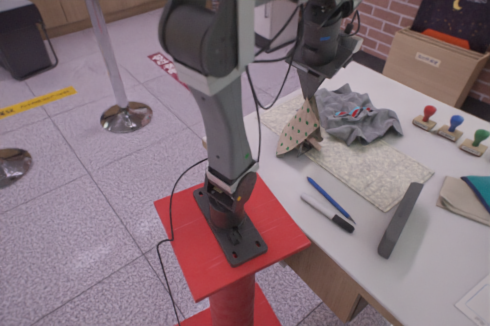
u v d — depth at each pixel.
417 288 0.624
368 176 0.803
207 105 0.467
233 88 0.447
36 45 2.506
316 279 0.760
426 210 0.740
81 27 3.069
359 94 1.004
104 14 3.125
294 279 1.436
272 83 2.466
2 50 2.381
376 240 0.690
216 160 0.559
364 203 0.754
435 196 0.765
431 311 0.597
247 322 0.914
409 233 0.701
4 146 2.040
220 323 0.897
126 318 1.344
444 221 0.720
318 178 0.806
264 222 0.683
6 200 1.761
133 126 2.109
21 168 1.874
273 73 2.558
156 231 1.609
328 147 0.873
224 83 0.427
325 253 0.679
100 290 1.423
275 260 0.627
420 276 0.639
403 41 2.150
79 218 1.673
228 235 0.651
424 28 2.138
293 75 2.533
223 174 0.569
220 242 0.641
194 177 1.841
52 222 1.661
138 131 2.117
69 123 2.180
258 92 2.391
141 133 2.104
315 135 0.849
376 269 0.648
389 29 2.329
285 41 2.835
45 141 2.065
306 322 1.320
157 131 2.115
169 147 2.011
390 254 0.669
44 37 2.942
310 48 0.628
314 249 0.704
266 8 2.584
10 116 2.236
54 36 2.982
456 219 0.724
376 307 0.624
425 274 0.642
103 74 2.578
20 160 1.907
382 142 0.883
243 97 2.353
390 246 0.634
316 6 0.587
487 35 1.924
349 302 0.694
